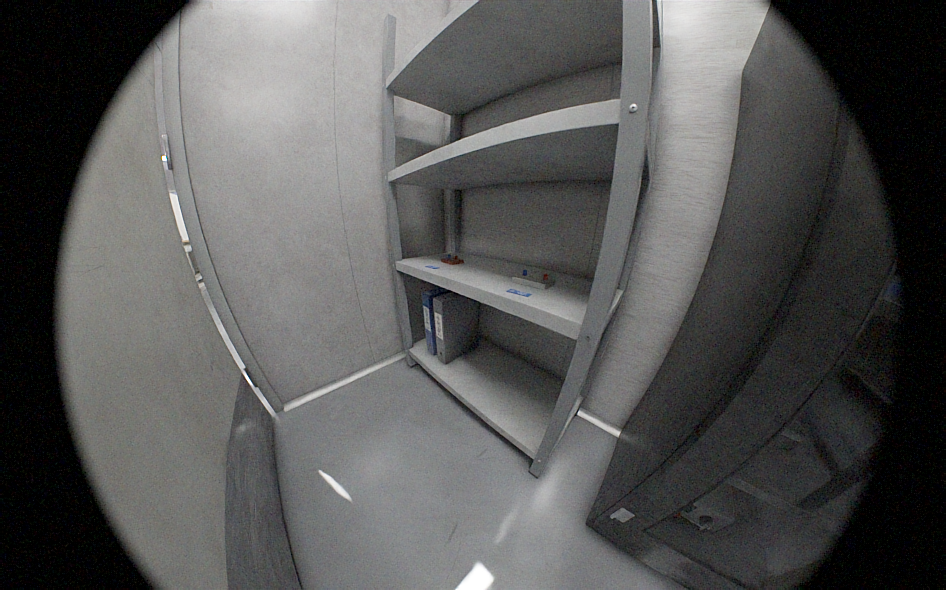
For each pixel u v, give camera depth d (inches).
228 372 17.41
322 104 18.61
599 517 13.81
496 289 18.82
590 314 12.19
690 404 9.56
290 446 21.94
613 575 11.56
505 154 14.97
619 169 8.51
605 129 8.61
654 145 13.84
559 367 31.48
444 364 34.55
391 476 21.05
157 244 8.95
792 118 3.33
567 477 21.39
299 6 10.37
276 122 16.00
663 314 19.14
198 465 7.77
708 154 11.77
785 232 4.54
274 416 25.61
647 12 4.25
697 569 7.19
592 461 22.98
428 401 32.53
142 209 7.05
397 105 25.33
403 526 16.26
